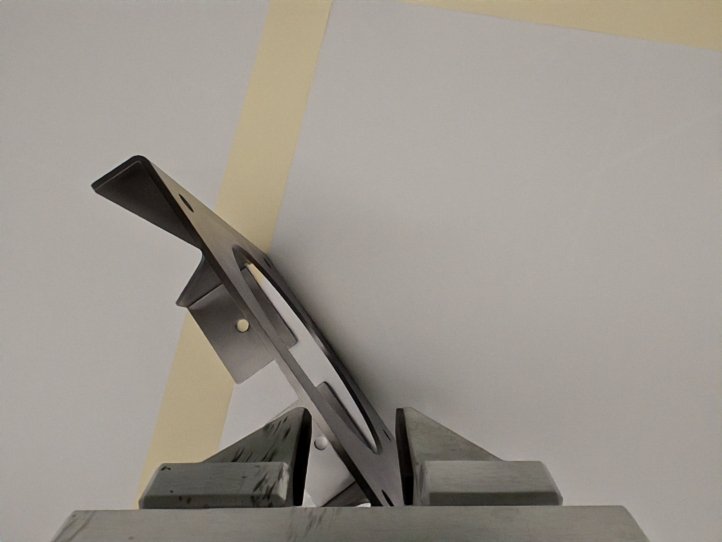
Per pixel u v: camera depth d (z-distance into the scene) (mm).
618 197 262
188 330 266
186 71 287
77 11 297
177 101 285
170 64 289
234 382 261
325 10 287
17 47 296
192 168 279
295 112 279
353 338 260
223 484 97
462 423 251
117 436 262
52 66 293
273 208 273
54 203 282
